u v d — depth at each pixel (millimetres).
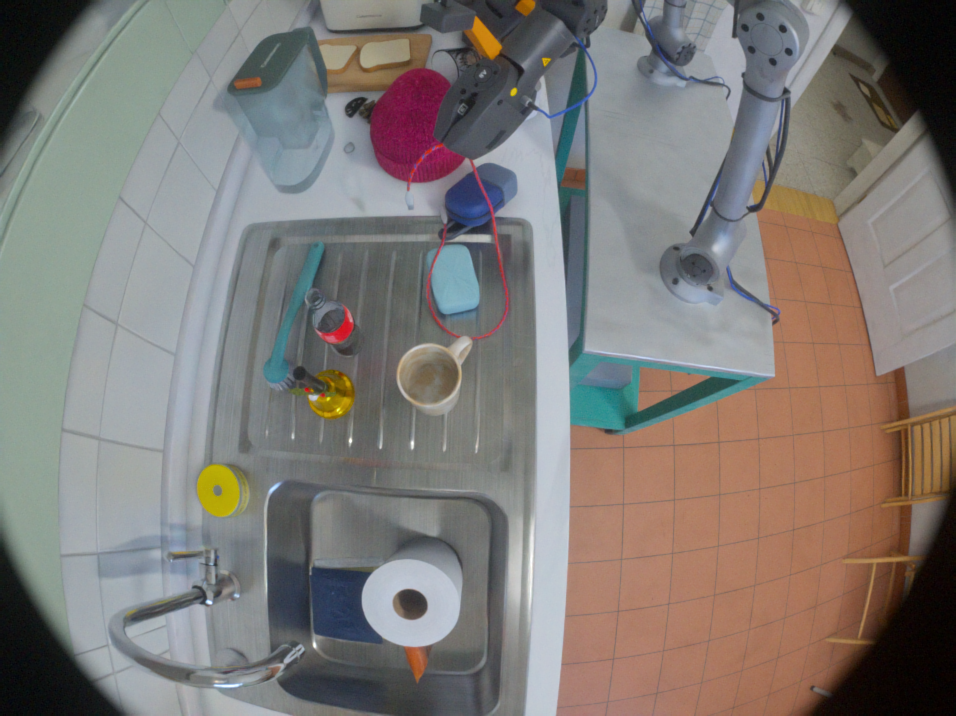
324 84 744
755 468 1458
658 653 1261
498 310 687
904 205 1238
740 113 375
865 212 1537
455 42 880
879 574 1246
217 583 503
